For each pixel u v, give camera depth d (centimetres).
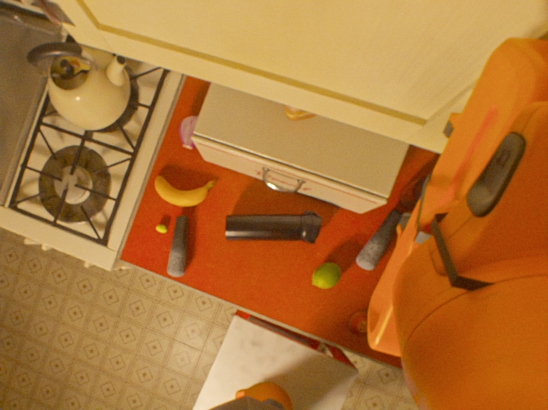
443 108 34.8
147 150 99.2
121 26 42.9
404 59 30.5
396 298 18.3
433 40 27.1
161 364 192.9
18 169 104.9
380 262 90.9
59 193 101.7
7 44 103.5
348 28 29.3
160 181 96.2
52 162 104.1
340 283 92.3
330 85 39.1
